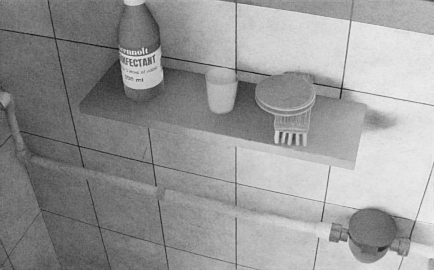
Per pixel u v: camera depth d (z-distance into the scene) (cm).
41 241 153.3
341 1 88.6
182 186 126.8
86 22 106.3
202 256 141.2
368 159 106.6
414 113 97.5
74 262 163.7
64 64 114.7
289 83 92.8
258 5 93.4
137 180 130.2
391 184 108.8
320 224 112.6
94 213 144.0
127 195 134.9
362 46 92.7
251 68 101.8
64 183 140.0
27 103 125.7
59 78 117.6
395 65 93.0
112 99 98.2
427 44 89.0
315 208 118.8
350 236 108.3
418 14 86.0
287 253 130.7
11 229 137.2
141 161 125.8
